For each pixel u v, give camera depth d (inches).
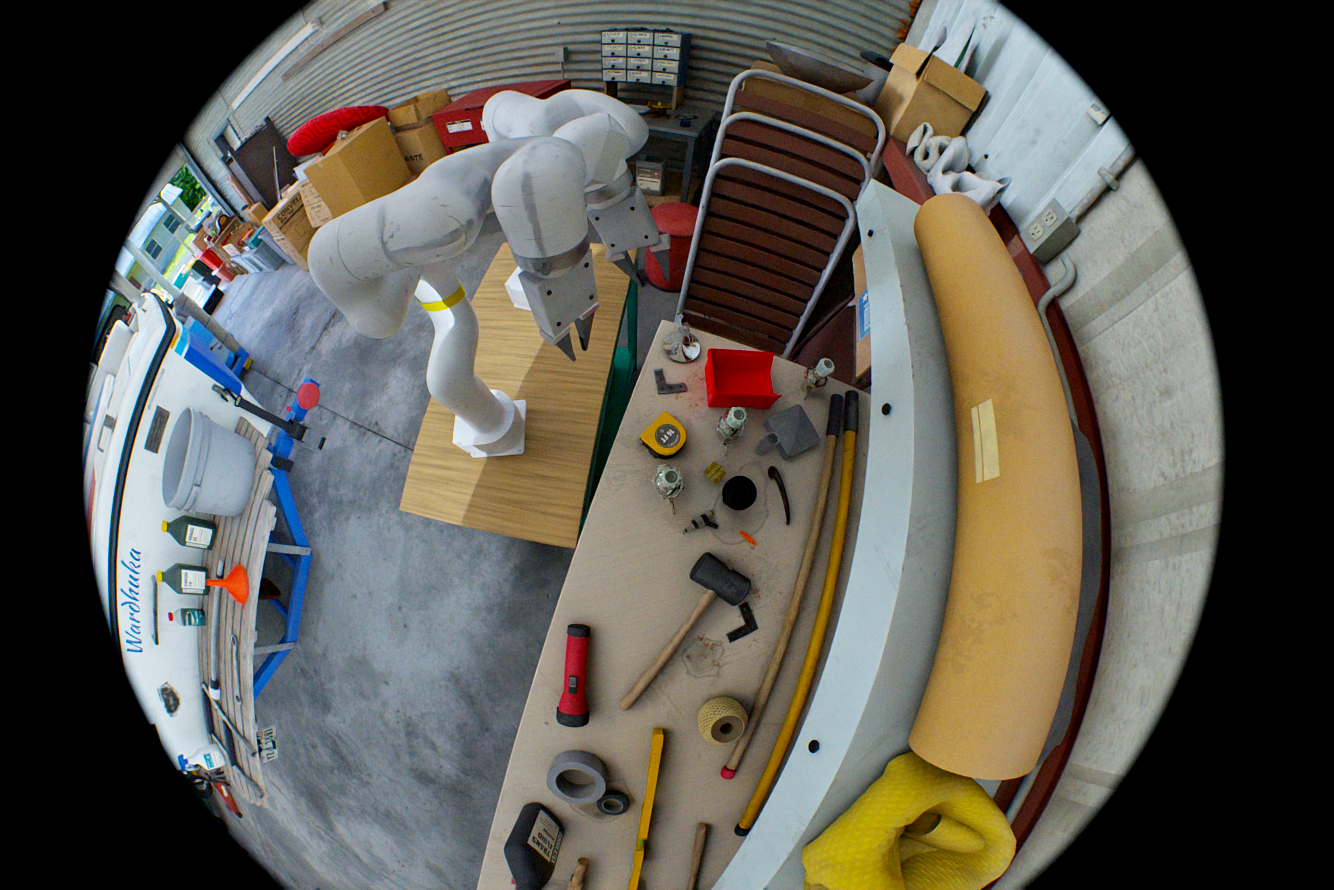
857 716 6.59
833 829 4.70
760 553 24.15
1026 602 4.14
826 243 31.47
